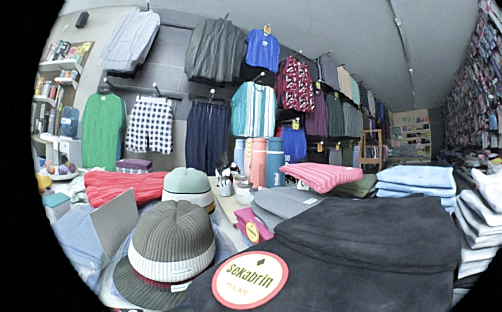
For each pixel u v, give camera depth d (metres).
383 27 1.364
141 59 0.767
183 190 0.344
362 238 0.094
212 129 1.187
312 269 0.088
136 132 0.749
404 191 0.271
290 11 1.423
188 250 0.143
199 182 0.398
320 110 2.045
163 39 1.041
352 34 1.703
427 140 4.352
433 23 0.804
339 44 2.007
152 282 0.058
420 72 2.135
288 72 1.535
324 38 1.913
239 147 1.098
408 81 2.715
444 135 3.752
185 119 1.232
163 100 0.915
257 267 0.094
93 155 0.418
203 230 0.195
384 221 0.117
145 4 0.747
